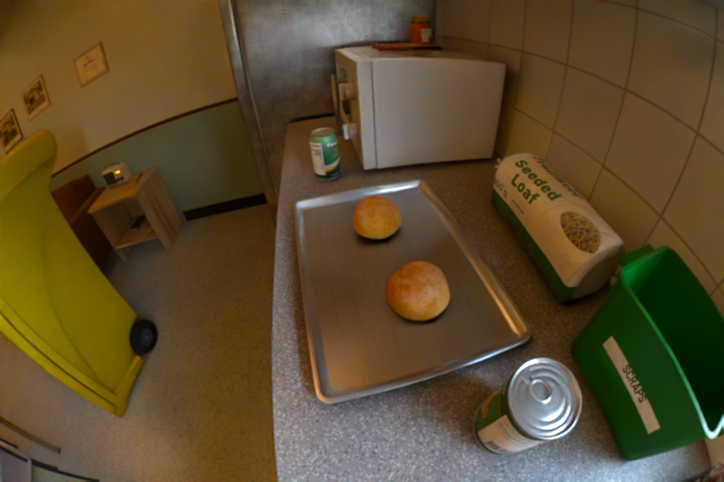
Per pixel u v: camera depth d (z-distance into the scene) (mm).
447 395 297
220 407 1103
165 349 1323
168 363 1260
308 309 378
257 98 947
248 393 1160
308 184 653
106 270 1836
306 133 910
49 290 697
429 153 648
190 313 1503
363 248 478
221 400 1129
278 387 318
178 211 2131
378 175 660
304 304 384
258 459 938
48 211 683
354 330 368
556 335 330
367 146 613
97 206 1485
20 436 654
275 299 418
